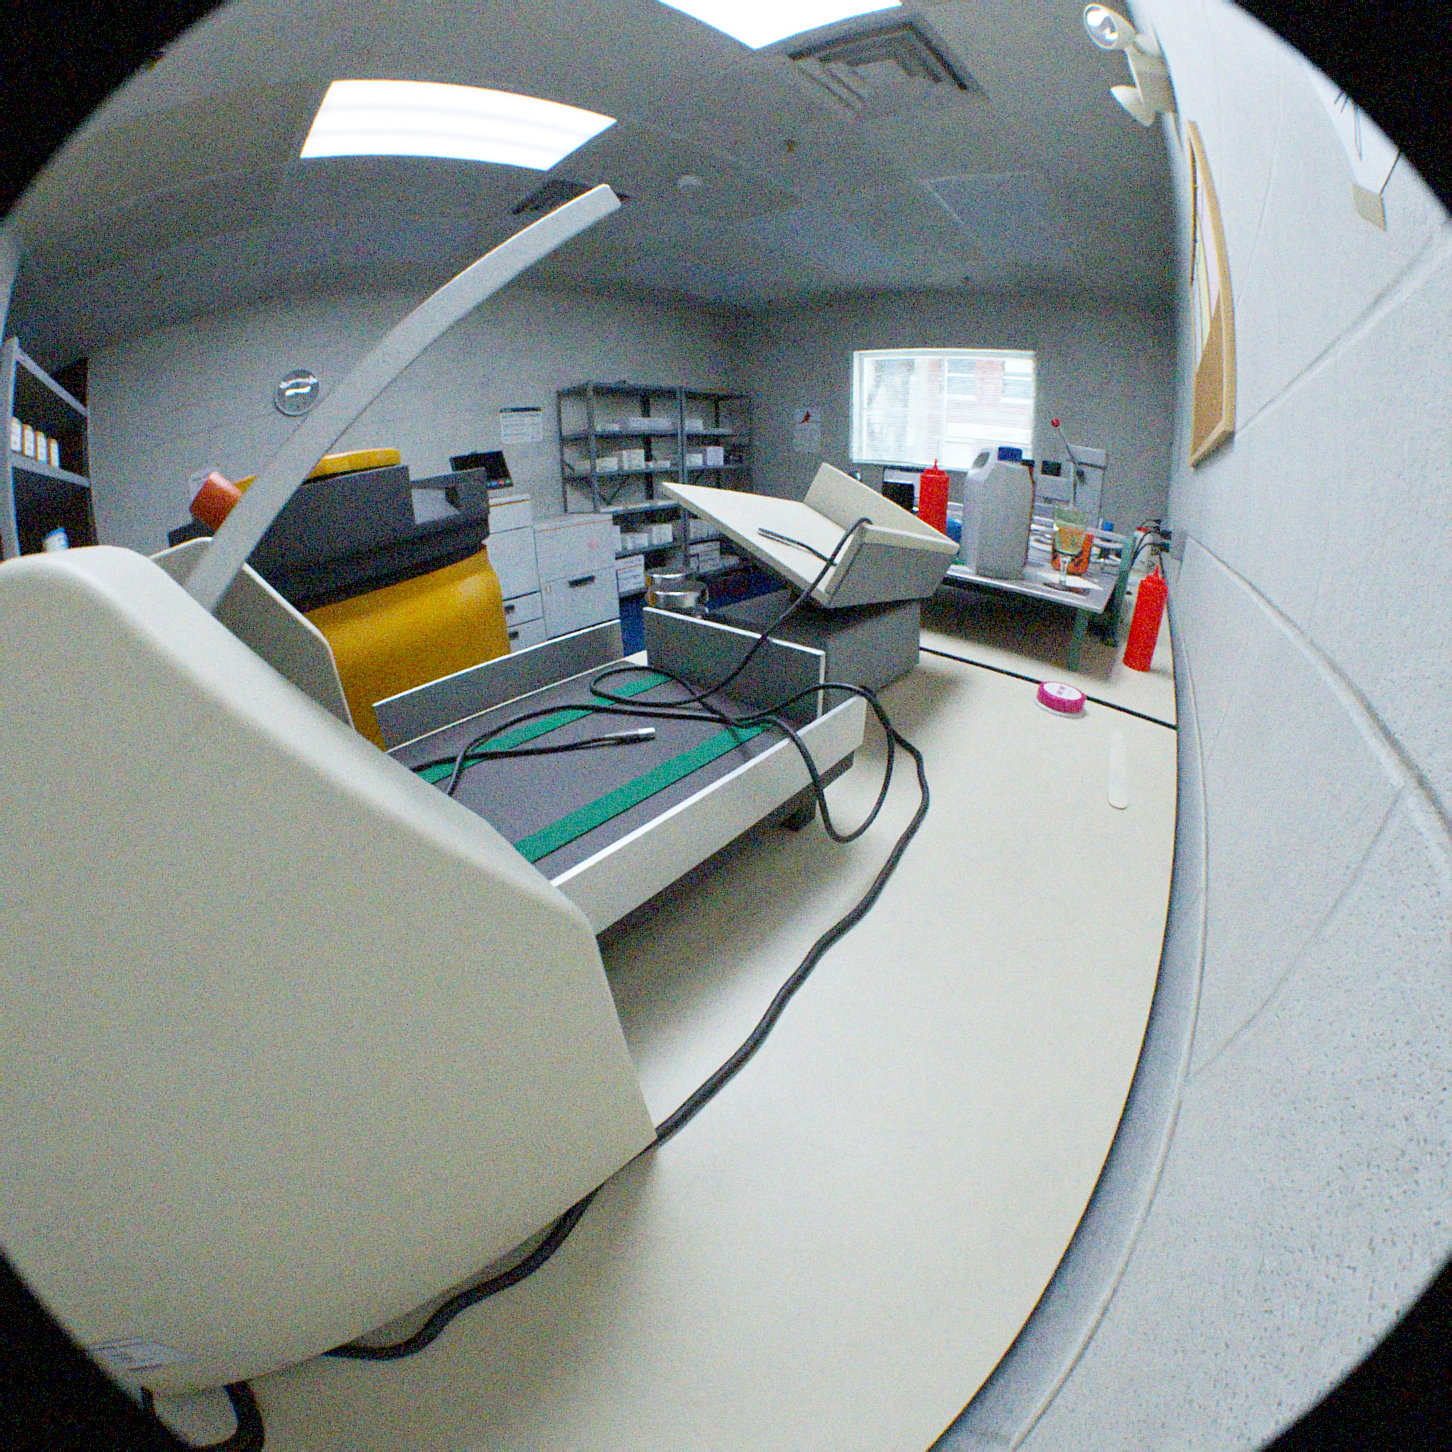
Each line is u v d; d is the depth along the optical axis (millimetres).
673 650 546
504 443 3508
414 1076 103
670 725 461
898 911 366
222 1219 57
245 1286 57
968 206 1711
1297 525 237
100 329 845
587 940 137
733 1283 159
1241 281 301
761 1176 208
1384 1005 60
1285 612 261
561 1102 151
